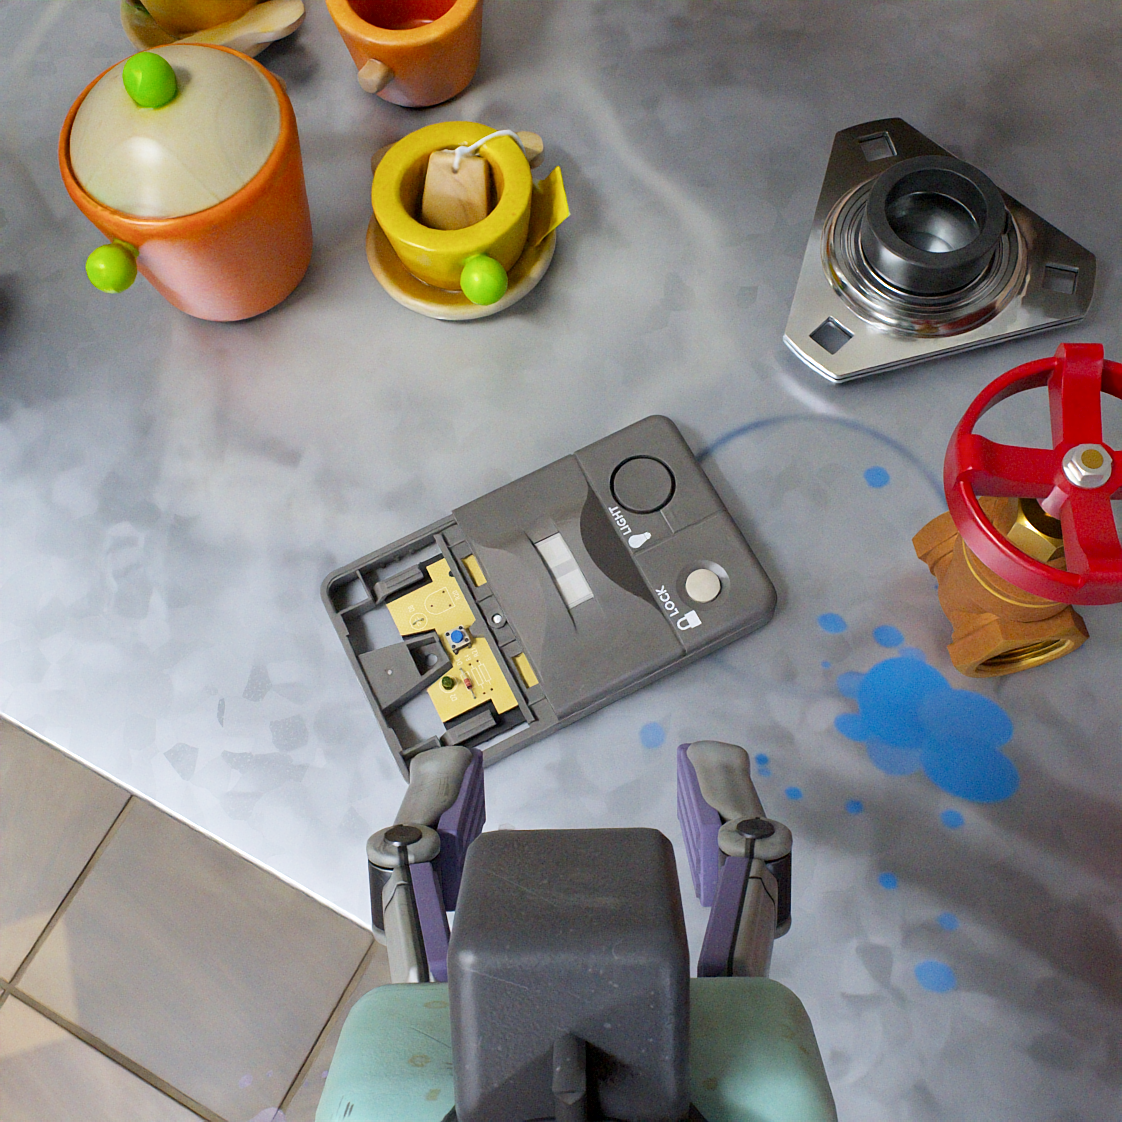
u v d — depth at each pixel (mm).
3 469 431
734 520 407
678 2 490
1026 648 378
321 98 483
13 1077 1181
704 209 453
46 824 1269
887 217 429
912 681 383
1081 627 360
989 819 367
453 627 394
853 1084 343
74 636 406
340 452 425
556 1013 119
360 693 393
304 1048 1175
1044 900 358
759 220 450
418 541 403
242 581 410
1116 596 292
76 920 1232
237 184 383
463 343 438
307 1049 1175
